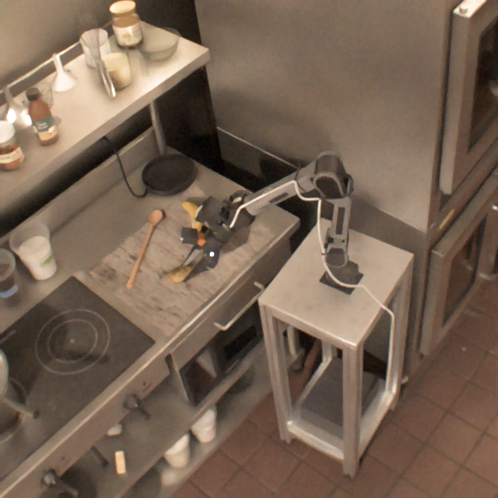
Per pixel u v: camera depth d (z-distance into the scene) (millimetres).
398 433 2411
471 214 2105
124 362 1783
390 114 1792
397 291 2030
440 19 1521
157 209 2225
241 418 2392
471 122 1751
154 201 2255
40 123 1675
